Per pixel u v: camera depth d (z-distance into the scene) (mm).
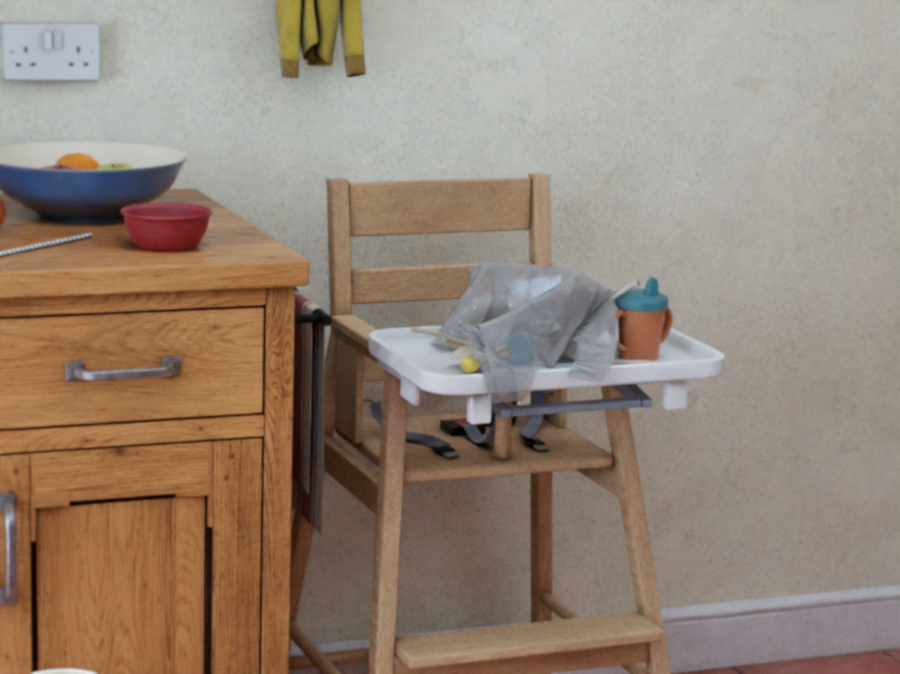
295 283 2945
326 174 3584
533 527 3741
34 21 3366
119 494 2945
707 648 4022
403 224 3493
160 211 3056
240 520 3014
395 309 3678
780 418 3989
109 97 3432
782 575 4063
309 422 3162
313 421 3209
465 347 3076
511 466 3306
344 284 3447
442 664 3178
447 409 3751
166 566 3000
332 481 3705
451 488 3786
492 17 3627
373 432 3452
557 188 3735
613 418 3352
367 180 3611
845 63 3878
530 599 3888
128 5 3412
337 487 3711
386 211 3478
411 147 3626
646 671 3433
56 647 2970
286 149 3551
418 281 3505
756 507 4012
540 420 3510
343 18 3430
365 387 3689
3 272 2804
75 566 2954
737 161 3845
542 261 3569
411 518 3772
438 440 3379
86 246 2990
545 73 3682
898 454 4096
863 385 4036
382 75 3582
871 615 4135
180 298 2916
